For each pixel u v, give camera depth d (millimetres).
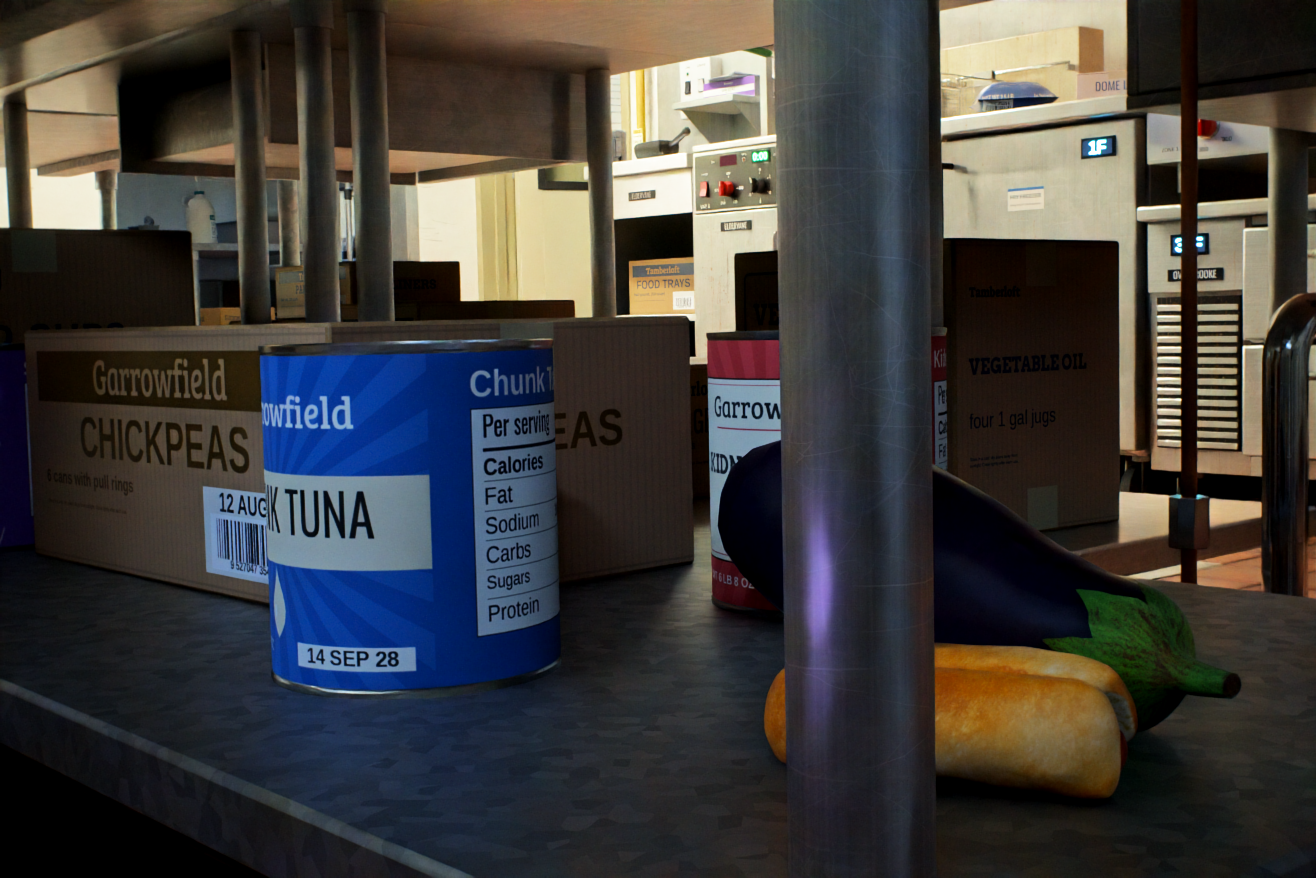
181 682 886
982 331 1640
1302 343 1376
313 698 841
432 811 641
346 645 836
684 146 5878
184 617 1085
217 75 2714
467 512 838
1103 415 1762
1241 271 3371
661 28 2366
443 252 6760
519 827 618
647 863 574
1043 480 1707
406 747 739
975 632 759
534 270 6941
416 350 823
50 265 1794
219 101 2618
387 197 1844
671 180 4643
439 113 2608
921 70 431
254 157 2327
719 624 1019
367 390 824
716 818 624
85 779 813
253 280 2337
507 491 853
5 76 2688
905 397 431
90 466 1308
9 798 1605
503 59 2614
